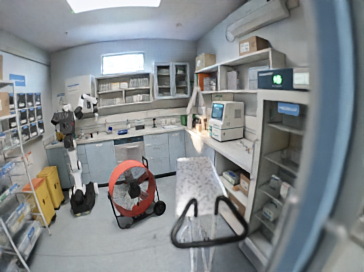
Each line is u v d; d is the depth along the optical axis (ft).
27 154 5.061
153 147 9.297
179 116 11.433
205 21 7.319
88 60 8.414
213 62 8.351
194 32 8.941
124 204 5.827
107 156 8.418
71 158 6.417
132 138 8.746
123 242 5.136
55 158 7.219
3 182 3.100
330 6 0.299
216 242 1.809
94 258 4.211
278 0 3.141
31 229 3.372
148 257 4.600
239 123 6.499
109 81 9.213
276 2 3.244
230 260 4.300
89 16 5.125
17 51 3.786
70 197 6.919
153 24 7.423
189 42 10.507
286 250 0.645
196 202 2.262
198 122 8.575
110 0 4.461
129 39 9.078
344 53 0.310
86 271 3.639
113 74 9.240
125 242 5.148
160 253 4.786
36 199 4.142
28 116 5.263
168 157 9.766
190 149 9.151
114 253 4.592
